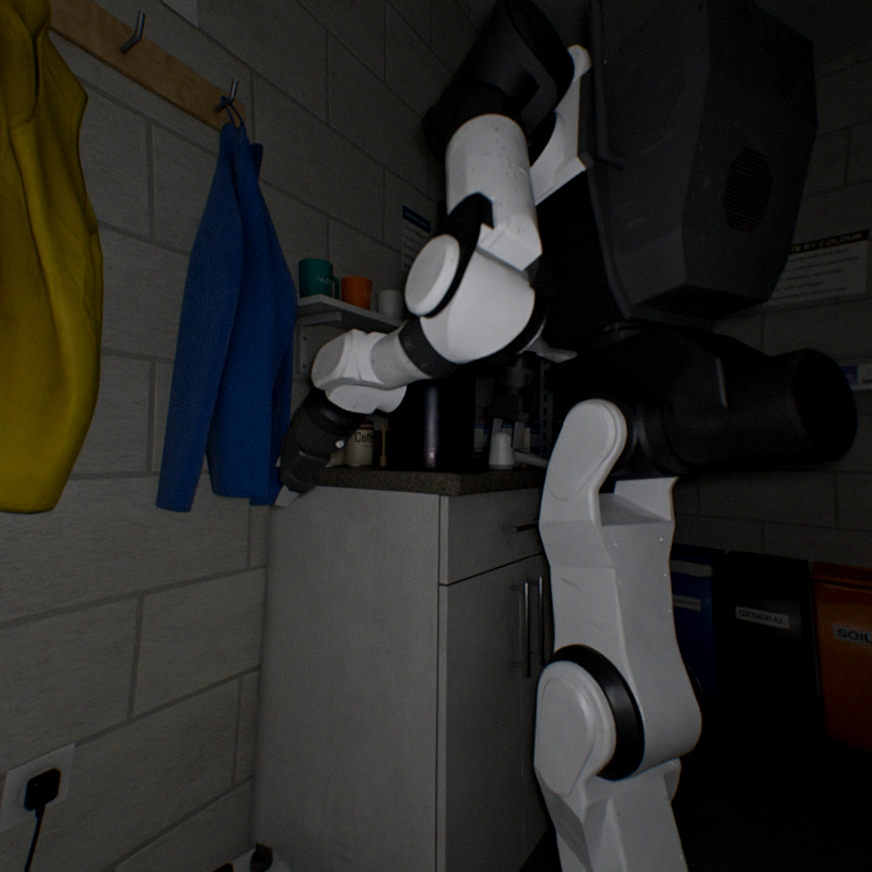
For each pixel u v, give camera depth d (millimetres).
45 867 970
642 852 700
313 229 1414
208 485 1166
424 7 1816
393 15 1691
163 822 1115
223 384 1065
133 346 1049
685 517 2586
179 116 1140
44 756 944
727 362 579
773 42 644
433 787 993
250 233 1102
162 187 1104
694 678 727
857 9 2160
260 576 1273
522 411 1209
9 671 913
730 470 2493
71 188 838
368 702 1085
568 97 680
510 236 515
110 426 1016
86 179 1001
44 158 807
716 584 2268
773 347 2427
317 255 1423
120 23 1043
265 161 1300
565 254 693
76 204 837
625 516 741
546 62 597
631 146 638
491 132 573
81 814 1003
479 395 2106
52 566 950
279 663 1238
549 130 665
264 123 1302
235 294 1047
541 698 734
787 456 559
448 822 986
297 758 1190
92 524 994
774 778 1767
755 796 1671
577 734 672
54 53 873
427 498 1022
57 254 796
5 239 847
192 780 1157
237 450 1069
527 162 581
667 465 652
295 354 1358
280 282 1143
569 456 703
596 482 680
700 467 639
